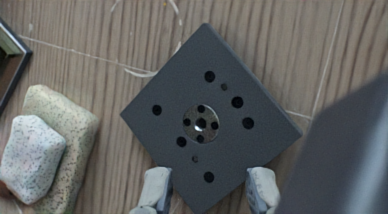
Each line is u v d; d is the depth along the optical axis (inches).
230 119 10.06
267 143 9.70
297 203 2.03
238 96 9.92
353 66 9.18
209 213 11.48
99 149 13.01
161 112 11.01
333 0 9.18
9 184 12.73
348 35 9.14
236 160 10.14
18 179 12.45
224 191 10.42
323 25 9.36
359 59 9.10
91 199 13.49
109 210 13.20
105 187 13.13
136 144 12.31
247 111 9.82
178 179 11.01
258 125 9.75
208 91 10.23
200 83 10.30
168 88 10.75
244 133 9.94
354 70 9.18
